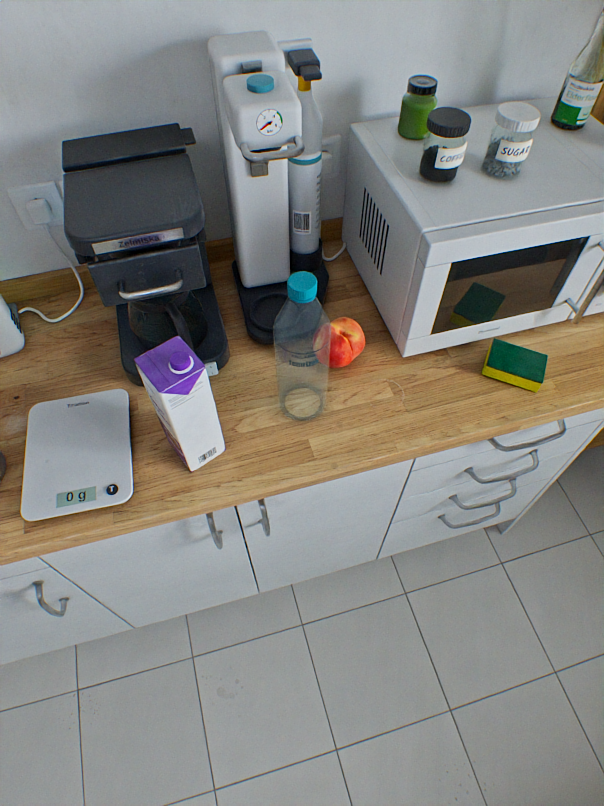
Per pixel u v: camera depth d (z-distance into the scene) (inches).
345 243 43.09
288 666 57.70
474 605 61.35
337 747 53.20
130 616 50.58
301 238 38.97
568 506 68.51
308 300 26.58
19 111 31.02
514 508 57.72
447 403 35.27
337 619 60.57
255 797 50.75
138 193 28.23
